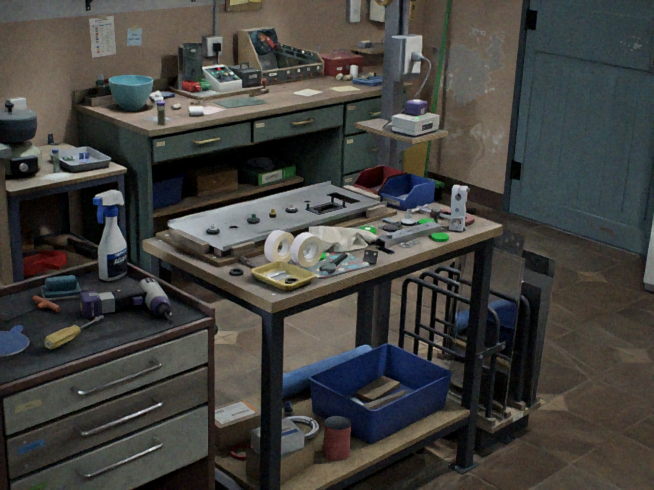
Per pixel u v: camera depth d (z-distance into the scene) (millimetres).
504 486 3248
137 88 4299
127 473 2394
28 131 3959
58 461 2477
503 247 3375
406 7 3190
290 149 5162
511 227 5516
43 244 4449
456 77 5780
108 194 2552
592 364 4053
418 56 3196
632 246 5209
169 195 4645
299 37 5261
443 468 3331
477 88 5691
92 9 4412
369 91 4886
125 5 4517
